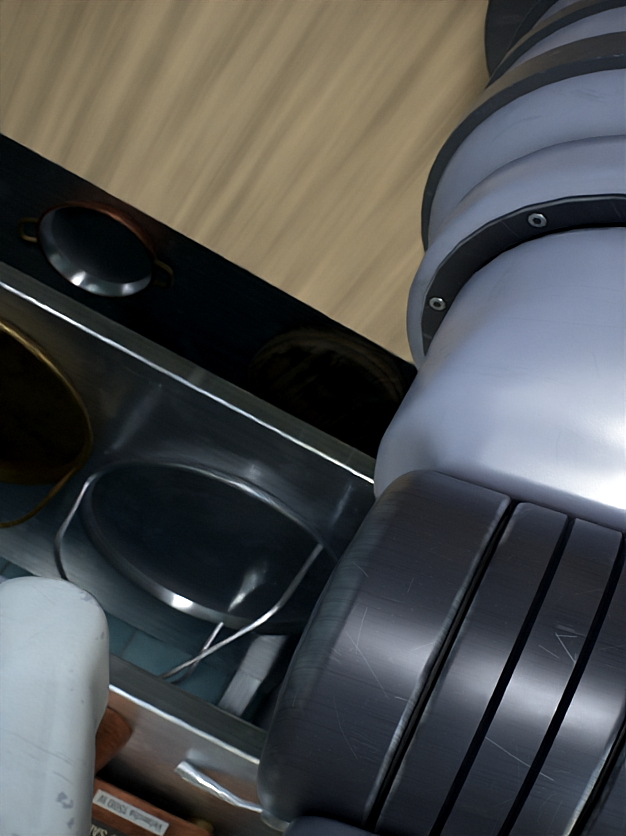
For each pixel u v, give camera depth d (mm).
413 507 302
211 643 1777
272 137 672
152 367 1473
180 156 704
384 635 282
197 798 1338
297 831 291
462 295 380
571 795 273
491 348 341
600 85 377
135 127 699
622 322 336
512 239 376
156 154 709
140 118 693
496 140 398
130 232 1801
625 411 331
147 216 1772
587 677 276
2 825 113
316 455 1484
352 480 1494
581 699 275
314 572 1652
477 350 343
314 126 657
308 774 289
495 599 285
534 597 286
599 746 272
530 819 277
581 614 284
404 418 348
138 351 1473
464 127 415
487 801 278
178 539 1708
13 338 1520
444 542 294
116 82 680
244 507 1602
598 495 329
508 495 336
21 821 114
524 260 363
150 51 657
